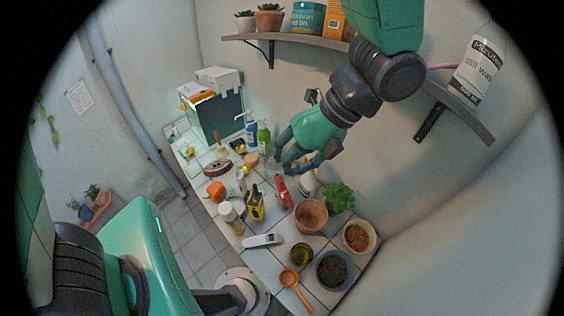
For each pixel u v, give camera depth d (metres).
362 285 0.479
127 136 0.713
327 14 0.145
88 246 0.080
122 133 0.663
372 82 0.115
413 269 0.284
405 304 0.219
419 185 0.375
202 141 0.819
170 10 0.285
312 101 0.228
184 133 0.889
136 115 0.679
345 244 0.564
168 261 0.209
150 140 0.868
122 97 0.469
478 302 0.080
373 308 0.306
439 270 0.197
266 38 0.243
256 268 0.536
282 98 0.572
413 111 0.270
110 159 0.677
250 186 0.703
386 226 0.583
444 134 0.239
